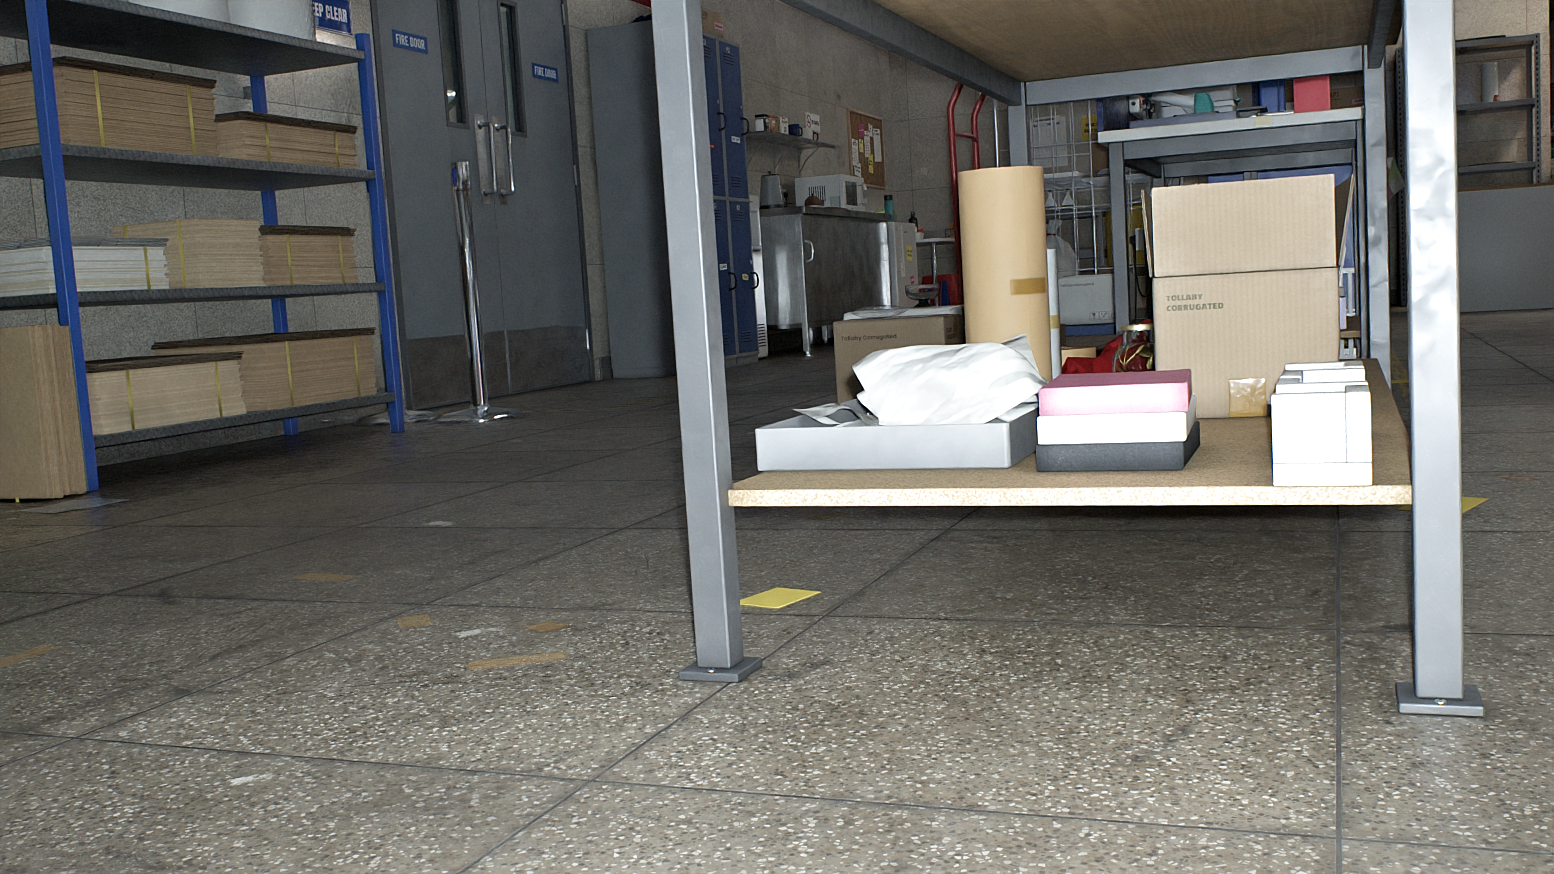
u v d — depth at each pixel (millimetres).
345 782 1248
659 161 7185
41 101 3570
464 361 6210
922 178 12244
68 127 3675
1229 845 994
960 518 2426
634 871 1015
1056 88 2991
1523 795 1049
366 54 4766
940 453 1565
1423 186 1210
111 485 3782
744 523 2515
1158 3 2206
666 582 2038
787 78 9948
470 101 6293
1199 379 1906
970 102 12016
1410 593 1692
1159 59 2806
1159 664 1459
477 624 1842
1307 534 2094
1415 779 1095
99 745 1403
